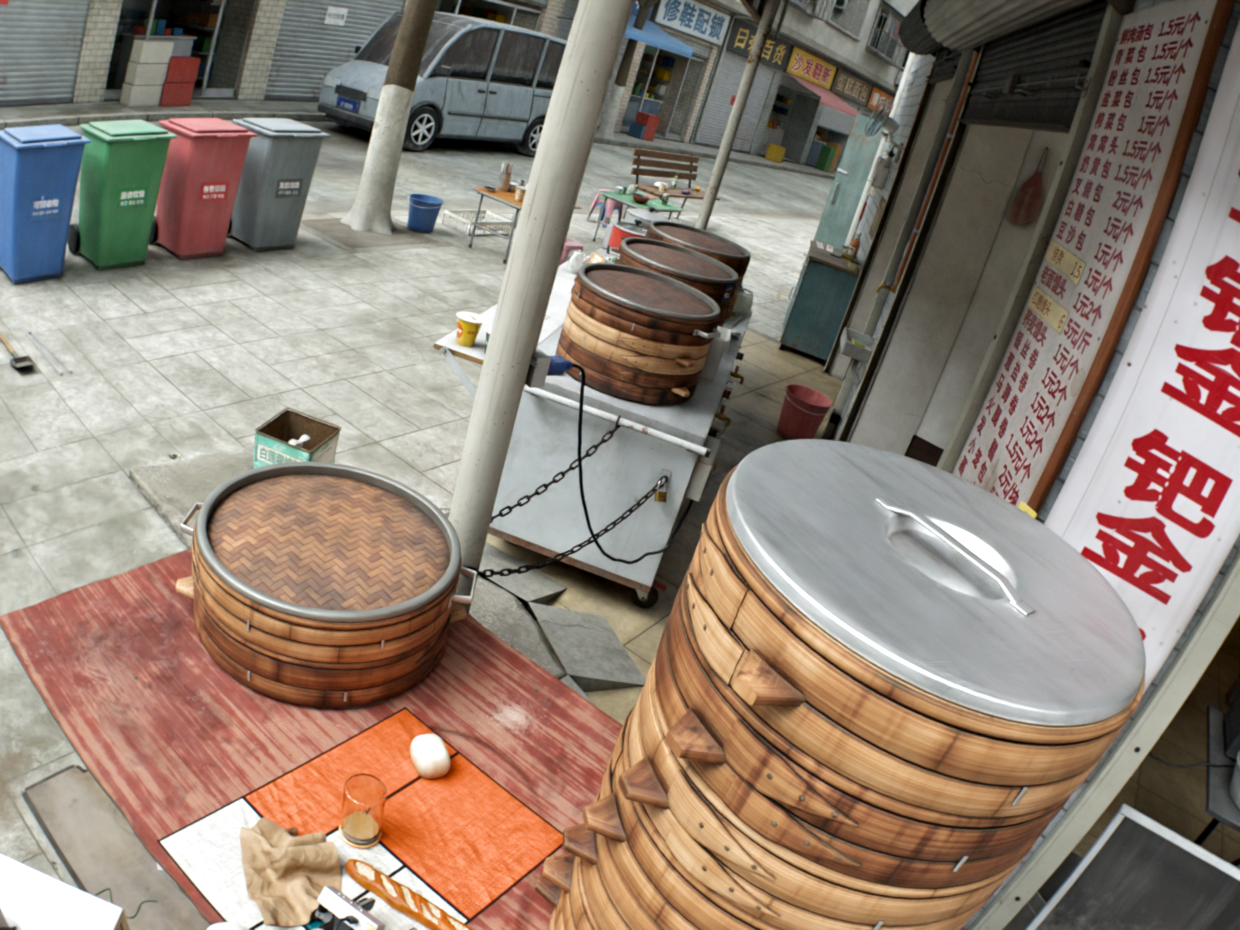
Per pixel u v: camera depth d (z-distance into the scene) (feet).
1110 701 2.325
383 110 20.895
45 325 12.669
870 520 2.982
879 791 2.354
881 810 2.385
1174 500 4.947
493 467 7.621
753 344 22.577
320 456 9.654
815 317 22.337
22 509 8.620
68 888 3.263
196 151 15.768
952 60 15.712
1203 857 5.519
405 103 20.825
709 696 2.715
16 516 8.476
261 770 4.333
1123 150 5.455
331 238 20.938
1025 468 5.922
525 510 10.255
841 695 2.334
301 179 18.488
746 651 2.577
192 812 3.911
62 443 10.018
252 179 17.923
